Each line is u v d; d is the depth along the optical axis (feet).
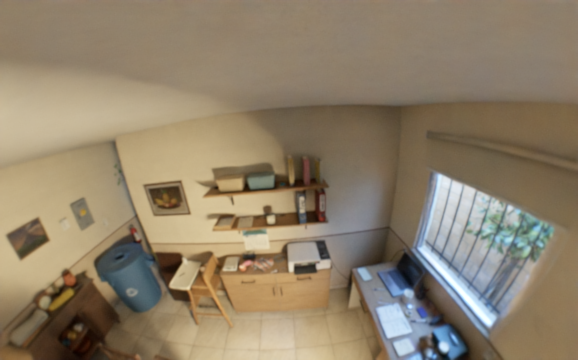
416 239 4.975
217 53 0.899
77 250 5.047
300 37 0.812
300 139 5.401
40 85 0.469
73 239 4.955
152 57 0.736
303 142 5.434
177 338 5.332
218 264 6.438
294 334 5.721
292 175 5.103
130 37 0.496
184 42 0.683
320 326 5.940
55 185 4.388
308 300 6.325
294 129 5.295
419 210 4.780
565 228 1.042
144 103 1.707
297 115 5.159
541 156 1.365
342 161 5.671
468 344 2.403
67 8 0.213
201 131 5.190
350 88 2.397
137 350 4.493
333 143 5.471
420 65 1.143
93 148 6.354
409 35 0.696
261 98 2.954
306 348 5.145
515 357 1.285
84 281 4.470
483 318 2.320
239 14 0.550
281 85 2.046
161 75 1.035
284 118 5.177
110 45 0.489
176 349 4.889
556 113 1.095
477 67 0.910
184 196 5.821
